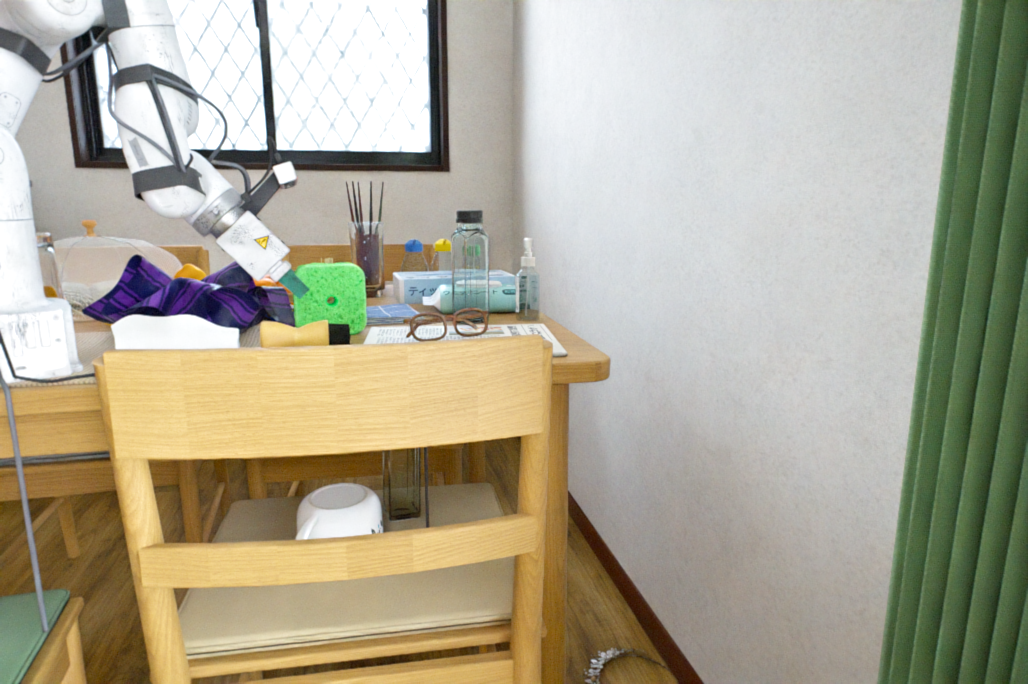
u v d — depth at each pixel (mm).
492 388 618
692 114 1159
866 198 770
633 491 1495
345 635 757
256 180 2345
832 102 818
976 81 427
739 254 1034
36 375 759
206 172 905
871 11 750
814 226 860
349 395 584
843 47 795
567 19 1808
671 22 1221
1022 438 406
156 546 626
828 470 854
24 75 851
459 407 611
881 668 547
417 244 1472
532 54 2176
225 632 747
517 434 636
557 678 1000
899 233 725
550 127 2010
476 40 2405
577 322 1836
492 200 2533
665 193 1274
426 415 604
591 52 1637
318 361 573
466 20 2384
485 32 2406
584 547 1787
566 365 855
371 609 787
